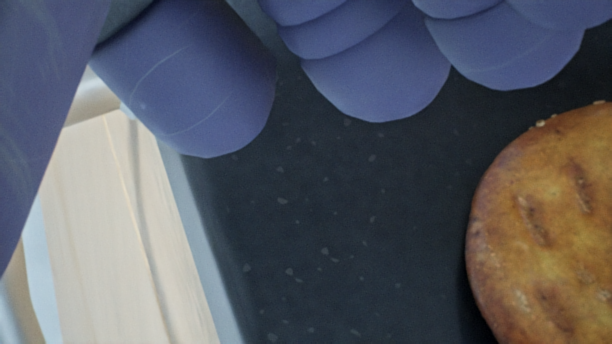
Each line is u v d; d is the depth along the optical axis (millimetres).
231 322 224
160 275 409
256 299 220
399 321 219
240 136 155
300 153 235
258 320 219
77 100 366
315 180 233
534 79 135
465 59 135
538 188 222
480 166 235
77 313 829
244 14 251
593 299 212
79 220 660
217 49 151
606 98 244
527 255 216
